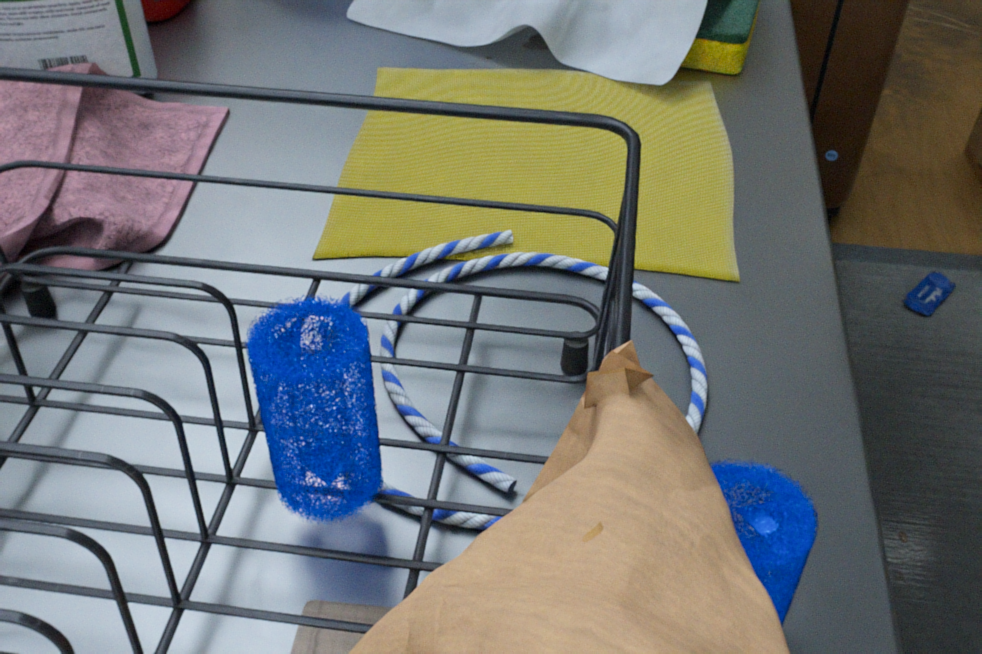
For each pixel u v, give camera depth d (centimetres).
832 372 50.4
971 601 139.5
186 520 43.5
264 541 39.9
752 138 66.3
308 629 39.6
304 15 79.2
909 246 198.2
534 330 49.0
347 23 78.2
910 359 174.8
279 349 36.0
